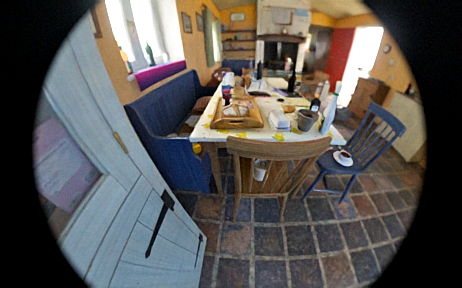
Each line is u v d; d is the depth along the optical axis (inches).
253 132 26.60
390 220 31.78
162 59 54.02
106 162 8.08
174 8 42.17
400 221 30.27
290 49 143.30
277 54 144.57
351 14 83.80
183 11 48.46
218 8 112.64
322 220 37.74
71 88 5.16
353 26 89.44
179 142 32.79
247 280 27.56
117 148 9.10
